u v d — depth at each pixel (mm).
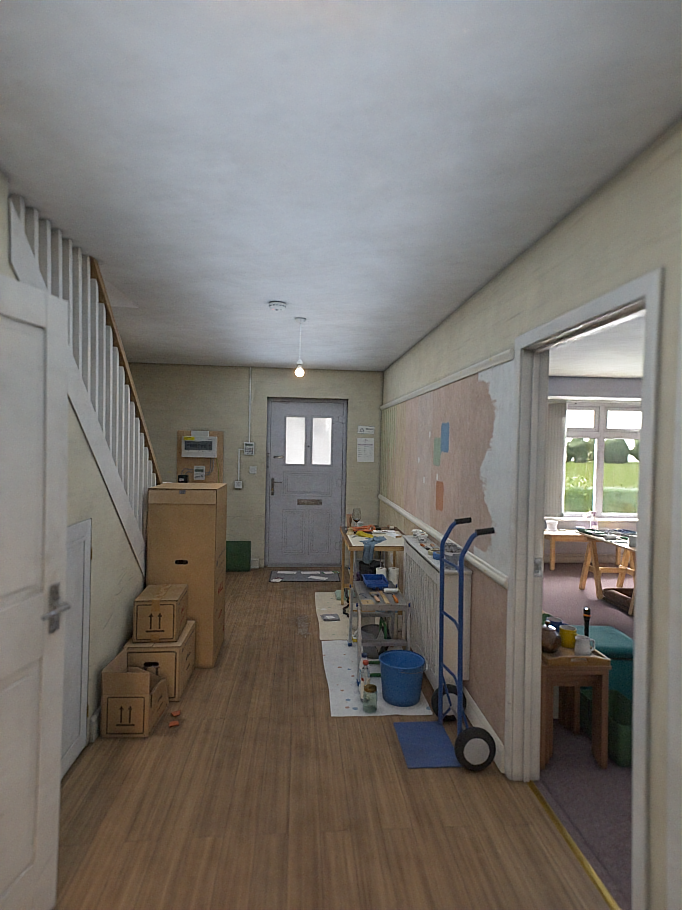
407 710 3149
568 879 1991
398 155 1691
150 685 3157
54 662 1770
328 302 3444
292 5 1138
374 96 1414
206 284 3116
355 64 1301
